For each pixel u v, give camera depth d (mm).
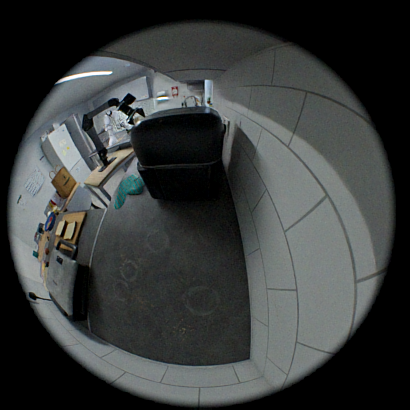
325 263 70
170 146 240
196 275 301
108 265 299
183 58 121
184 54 95
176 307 247
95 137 442
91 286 241
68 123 835
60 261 183
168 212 420
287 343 65
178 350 163
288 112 95
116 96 1455
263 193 225
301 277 104
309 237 103
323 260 74
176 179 337
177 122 197
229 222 394
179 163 285
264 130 176
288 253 143
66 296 118
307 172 100
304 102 58
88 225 384
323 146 63
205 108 257
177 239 363
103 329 154
